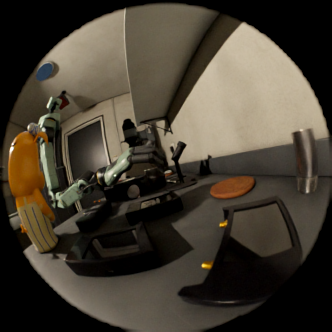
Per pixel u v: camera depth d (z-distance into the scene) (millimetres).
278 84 70
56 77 403
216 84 241
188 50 208
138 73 296
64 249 83
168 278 55
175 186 363
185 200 235
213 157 414
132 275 61
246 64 109
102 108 1516
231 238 57
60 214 463
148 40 144
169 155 1132
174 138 815
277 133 131
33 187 75
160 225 155
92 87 1052
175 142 821
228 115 261
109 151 1548
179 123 632
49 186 342
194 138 519
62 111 1087
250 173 230
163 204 185
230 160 300
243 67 123
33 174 78
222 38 93
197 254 77
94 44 333
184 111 516
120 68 946
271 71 64
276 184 122
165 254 88
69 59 309
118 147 1573
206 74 253
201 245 87
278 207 54
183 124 584
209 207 165
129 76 296
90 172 337
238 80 163
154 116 755
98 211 219
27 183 61
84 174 316
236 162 275
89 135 1539
